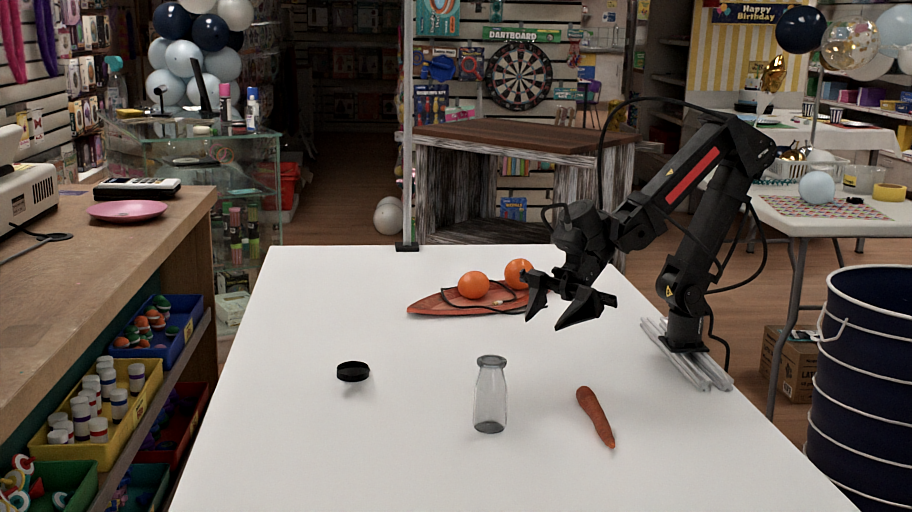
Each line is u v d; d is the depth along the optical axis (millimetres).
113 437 1407
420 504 1074
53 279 1420
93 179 6824
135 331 1866
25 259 1527
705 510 1078
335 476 1134
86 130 6735
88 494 1296
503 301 1776
